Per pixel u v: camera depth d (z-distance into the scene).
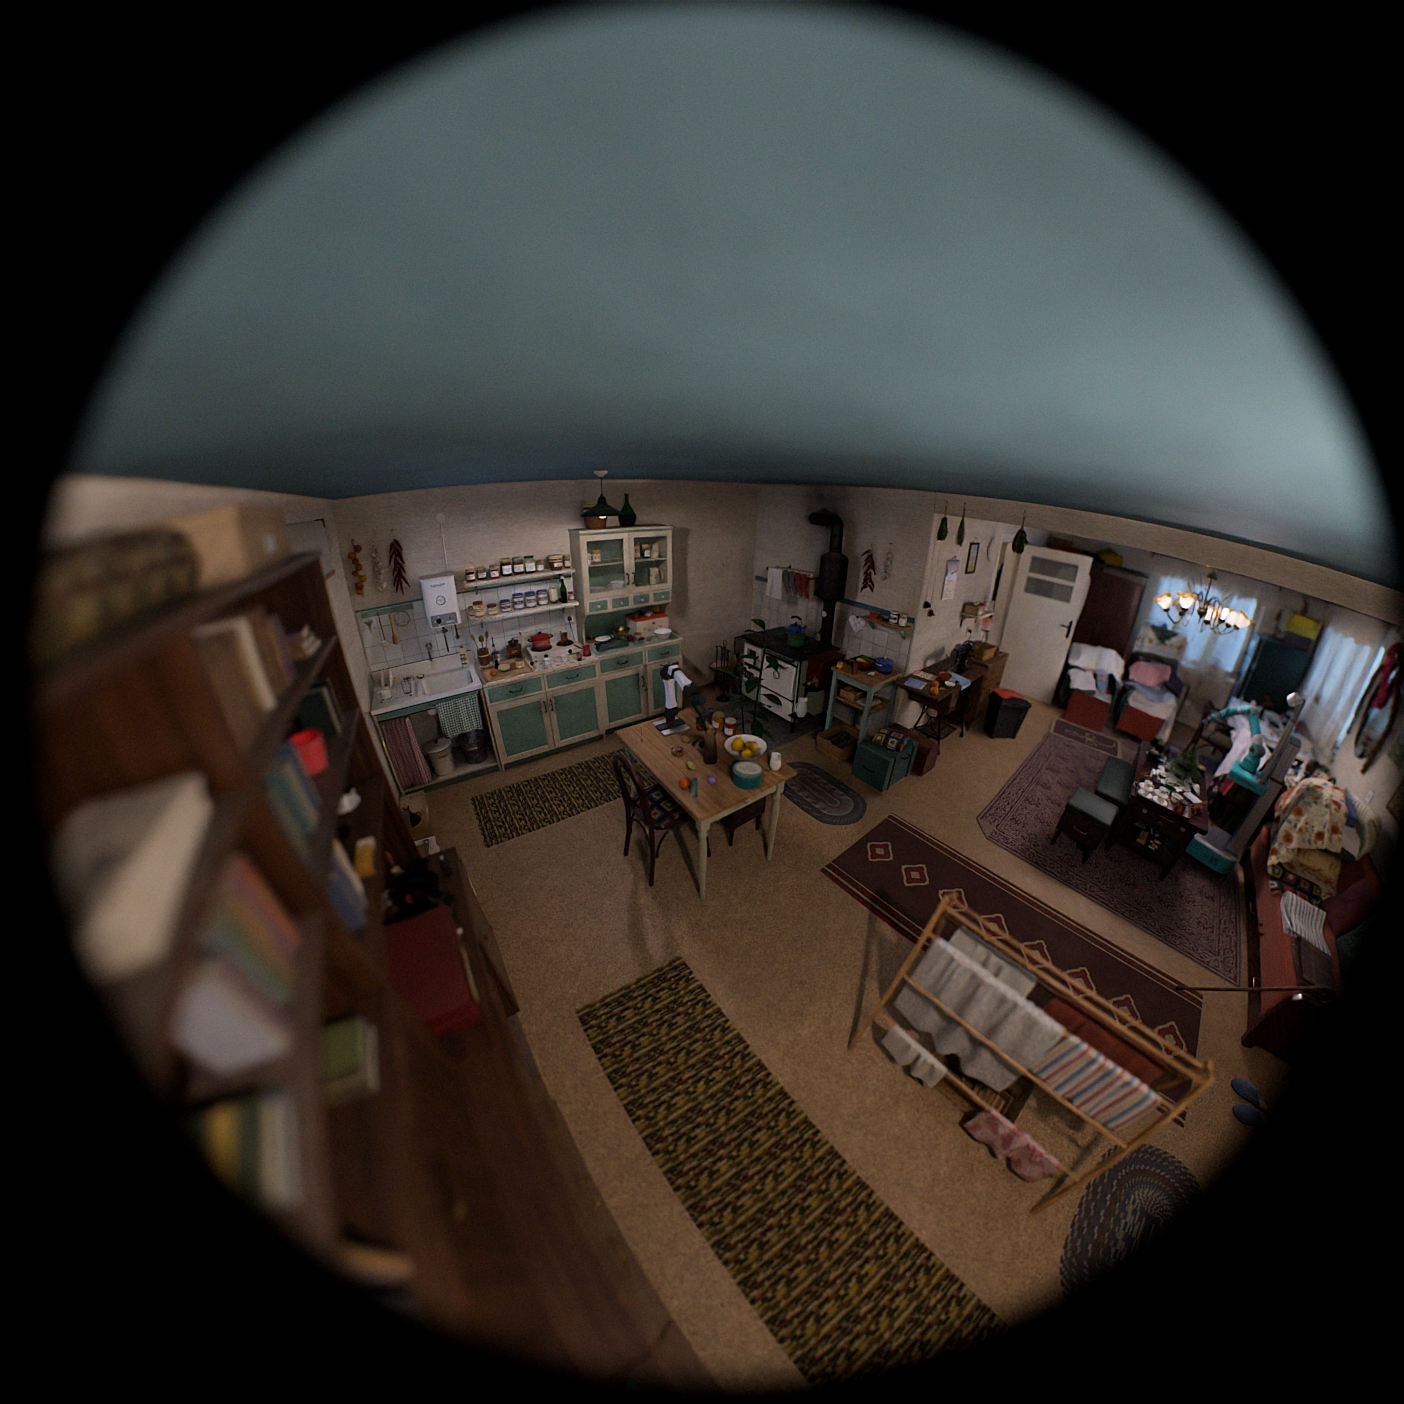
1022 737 4.229
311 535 1.752
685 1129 1.325
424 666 3.274
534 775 3.521
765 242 0.219
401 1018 0.715
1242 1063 1.064
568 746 3.900
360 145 0.091
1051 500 2.002
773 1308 0.740
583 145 0.126
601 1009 1.796
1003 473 1.300
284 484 1.146
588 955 2.069
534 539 3.512
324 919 0.579
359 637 2.878
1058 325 0.254
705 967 2.046
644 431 1.068
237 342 0.213
